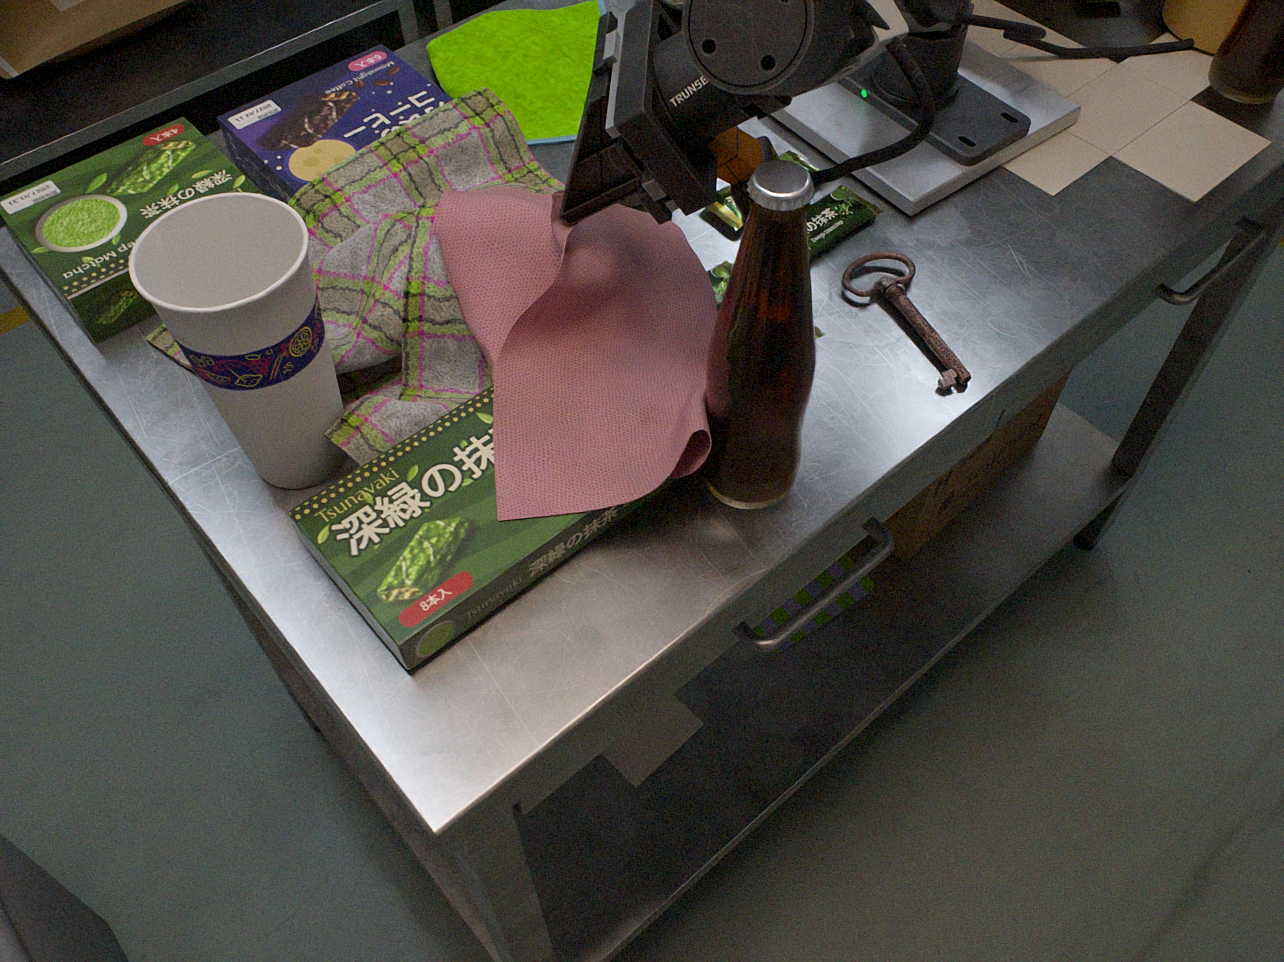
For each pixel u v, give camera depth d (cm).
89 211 77.4
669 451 63.8
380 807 122.9
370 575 60.5
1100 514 158.5
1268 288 199.7
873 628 136.0
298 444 64.9
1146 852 139.4
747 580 64.4
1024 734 148.9
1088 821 141.8
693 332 73.1
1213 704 151.4
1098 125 89.8
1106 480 149.3
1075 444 153.0
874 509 70.9
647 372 69.8
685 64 56.4
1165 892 136.5
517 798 59.9
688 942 133.2
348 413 66.0
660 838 120.6
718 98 56.6
